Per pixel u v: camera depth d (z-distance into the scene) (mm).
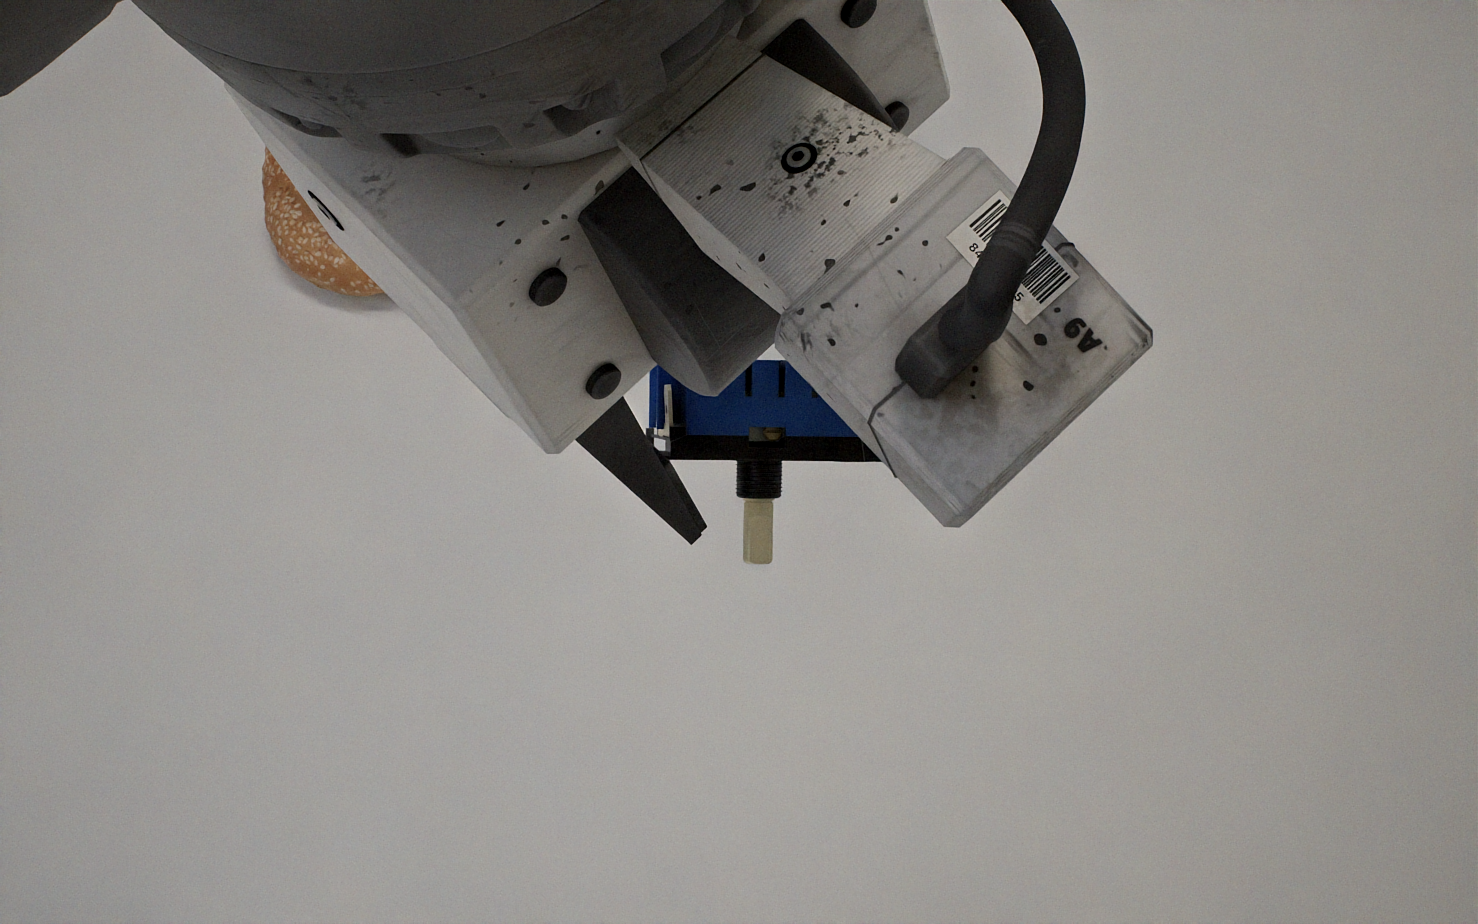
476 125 333
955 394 342
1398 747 831
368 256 414
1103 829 823
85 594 851
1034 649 843
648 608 848
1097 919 813
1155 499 860
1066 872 818
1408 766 829
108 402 874
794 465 865
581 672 841
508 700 838
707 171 363
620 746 833
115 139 908
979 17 922
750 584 851
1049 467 864
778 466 530
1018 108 909
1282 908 814
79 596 851
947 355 324
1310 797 826
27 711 837
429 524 859
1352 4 924
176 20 319
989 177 346
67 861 821
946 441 341
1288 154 903
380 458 866
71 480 864
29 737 834
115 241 894
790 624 846
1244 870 818
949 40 919
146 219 897
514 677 841
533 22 311
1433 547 854
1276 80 913
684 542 856
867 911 814
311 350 880
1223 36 919
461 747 833
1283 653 842
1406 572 851
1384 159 903
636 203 378
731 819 825
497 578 852
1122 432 868
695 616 847
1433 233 893
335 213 406
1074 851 820
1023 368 343
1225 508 859
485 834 823
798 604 849
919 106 425
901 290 343
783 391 518
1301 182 899
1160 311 883
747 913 814
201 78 915
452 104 326
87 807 827
